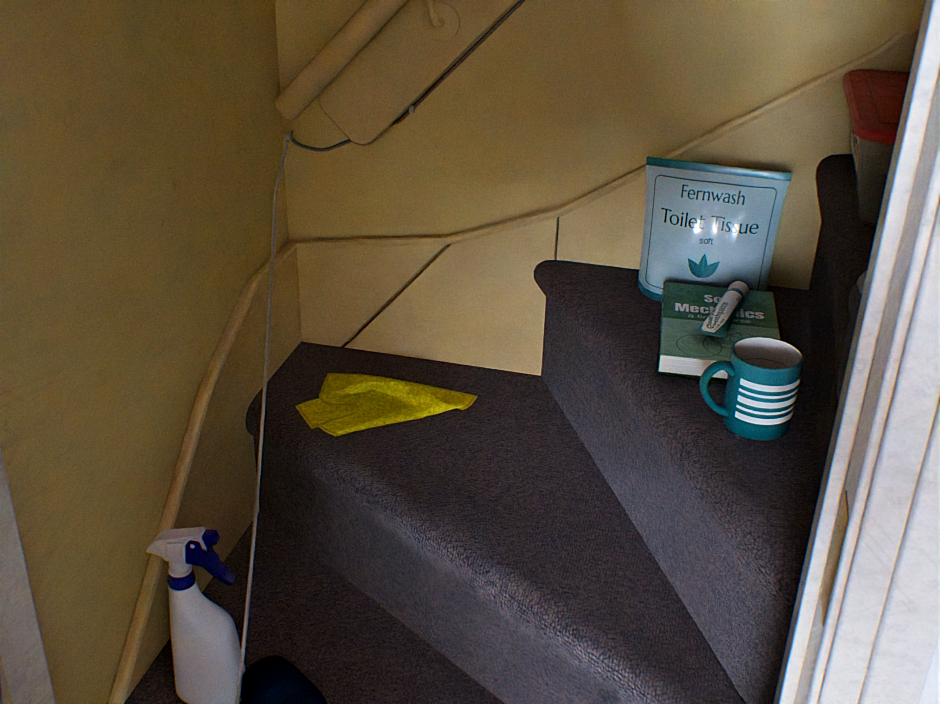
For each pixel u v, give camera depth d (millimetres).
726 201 1500
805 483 1179
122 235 1316
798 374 1220
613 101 1589
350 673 1494
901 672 707
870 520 670
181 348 1507
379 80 1644
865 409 686
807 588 772
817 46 1484
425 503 1487
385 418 1656
